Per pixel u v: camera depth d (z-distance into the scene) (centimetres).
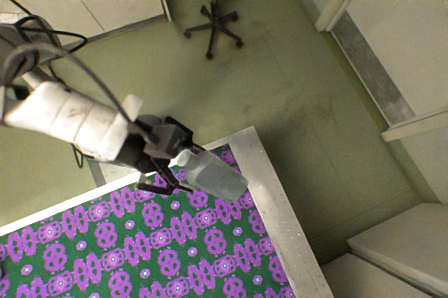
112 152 23.8
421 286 81.5
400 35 116.4
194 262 57.6
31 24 38.4
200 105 145.9
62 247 57.7
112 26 143.4
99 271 56.6
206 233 59.4
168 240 58.7
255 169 63.8
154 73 150.6
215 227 59.8
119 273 56.6
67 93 25.3
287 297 56.2
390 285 83.4
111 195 61.0
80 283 55.9
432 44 105.1
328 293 56.7
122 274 56.6
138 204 60.7
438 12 98.9
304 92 149.9
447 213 108.9
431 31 103.6
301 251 58.9
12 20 40.8
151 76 150.0
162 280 56.5
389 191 135.7
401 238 103.3
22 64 26.7
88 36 143.3
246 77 151.5
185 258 57.8
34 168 133.9
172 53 154.5
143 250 58.0
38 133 138.9
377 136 143.8
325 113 146.7
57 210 60.3
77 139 26.3
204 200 61.4
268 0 167.2
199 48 155.9
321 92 150.3
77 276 56.3
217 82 150.0
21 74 30.0
